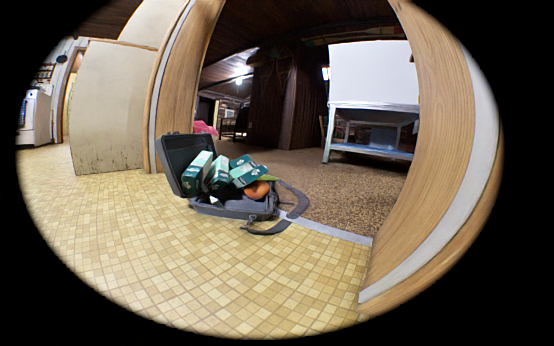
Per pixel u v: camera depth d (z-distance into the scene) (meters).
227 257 0.215
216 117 6.115
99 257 0.114
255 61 1.913
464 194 0.054
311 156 1.630
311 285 0.143
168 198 0.428
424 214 0.107
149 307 0.059
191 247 0.228
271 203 0.400
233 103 6.624
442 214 0.073
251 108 2.362
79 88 0.337
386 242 0.170
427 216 0.098
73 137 0.377
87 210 0.231
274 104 2.080
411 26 0.106
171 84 0.605
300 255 0.228
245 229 0.306
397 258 0.102
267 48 2.013
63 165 0.456
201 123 5.119
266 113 2.186
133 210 0.310
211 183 0.431
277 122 2.083
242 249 0.244
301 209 0.430
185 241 0.243
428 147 0.153
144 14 0.362
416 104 0.686
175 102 0.654
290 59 1.802
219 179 0.418
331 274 0.164
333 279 0.150
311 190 0.612
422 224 0.100
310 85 2.217
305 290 0.132
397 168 1.163
